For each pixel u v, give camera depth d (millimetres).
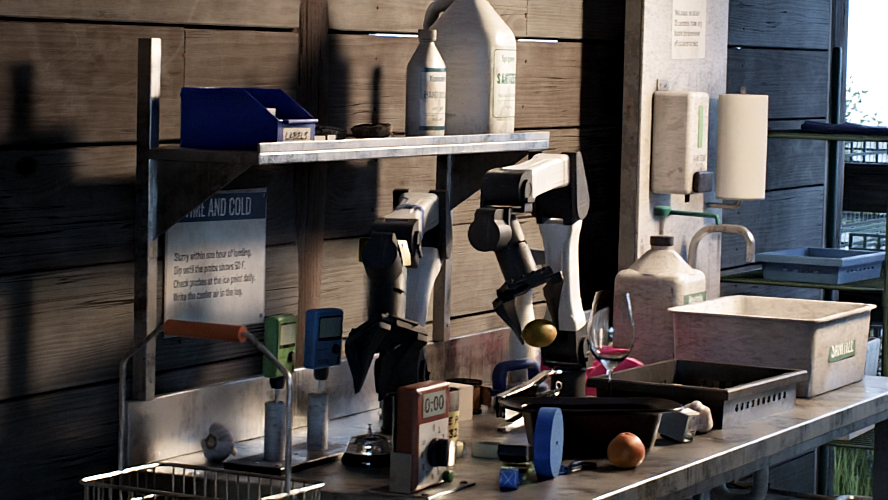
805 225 6804
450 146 4196
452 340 4703
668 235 5522
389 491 3597
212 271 4131
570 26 5361
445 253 4216
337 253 4508
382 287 3926
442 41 4410
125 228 3904
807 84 6758
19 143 3651
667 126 5381
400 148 4038
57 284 3752
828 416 4525
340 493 3598
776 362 4736
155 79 3741
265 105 3844
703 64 5658
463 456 3948
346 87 4506
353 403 4372
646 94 5369
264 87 4253
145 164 3743
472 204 4984
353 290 4567
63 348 3774
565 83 5353
